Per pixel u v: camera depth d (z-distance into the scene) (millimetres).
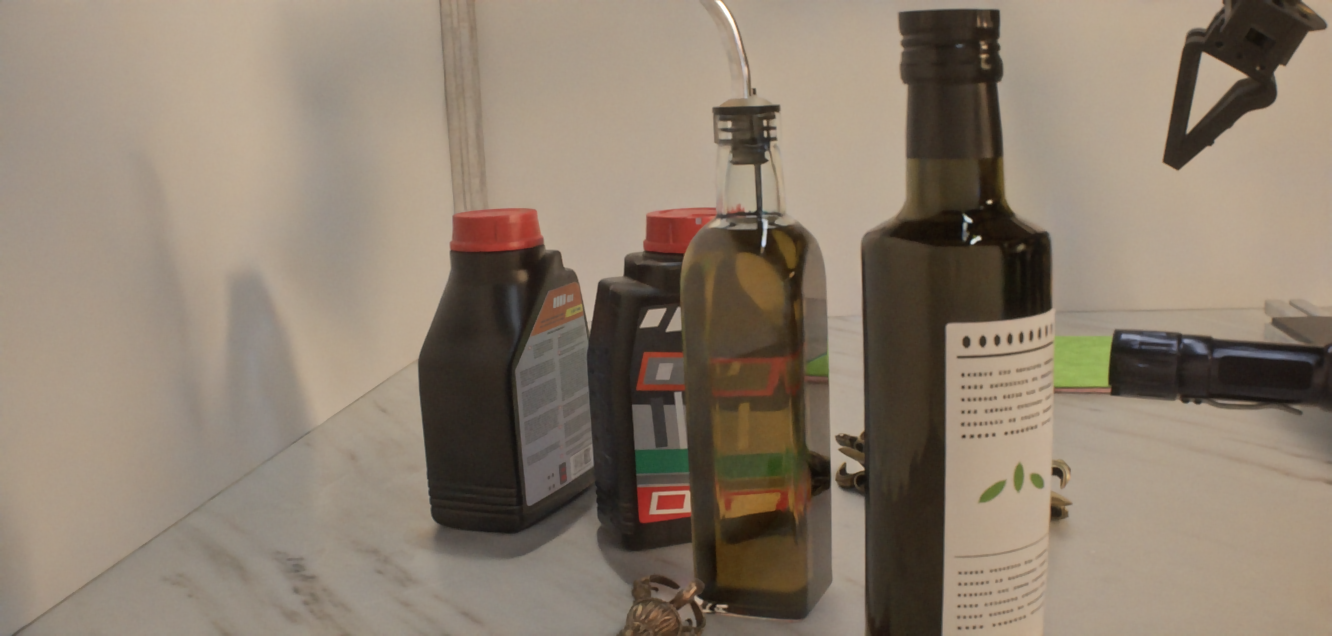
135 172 795
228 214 923
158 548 787
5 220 660
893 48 1378
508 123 1460
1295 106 1321
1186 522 740
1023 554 416
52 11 699
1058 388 1061
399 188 1284
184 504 847
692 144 1434
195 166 874
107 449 757
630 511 745
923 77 399
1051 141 1373
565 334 831
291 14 1029
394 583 720
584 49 1429
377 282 1220
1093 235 1387
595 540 777
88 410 738
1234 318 1326
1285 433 902
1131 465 857
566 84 1441
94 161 748
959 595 414
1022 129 1375
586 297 1488
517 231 793
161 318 826
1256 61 615
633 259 758
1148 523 744
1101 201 1378
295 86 1039
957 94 397
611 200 1461
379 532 807
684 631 620
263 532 813
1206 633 588
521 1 1428
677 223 732
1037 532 419
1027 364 402
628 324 725
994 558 412
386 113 1249
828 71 1394
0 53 652
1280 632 579
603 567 733
